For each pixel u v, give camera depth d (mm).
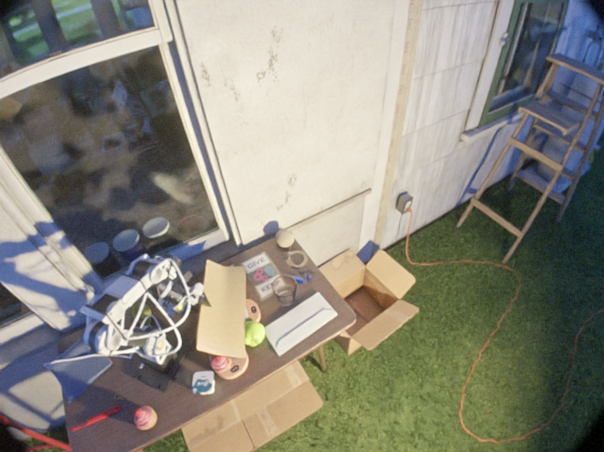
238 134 1012
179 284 973
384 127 1389
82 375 956
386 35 1074
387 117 1359
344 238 1790
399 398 1512
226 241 1390
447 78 1462
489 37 1434
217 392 921
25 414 1262
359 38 1027
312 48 963
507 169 2596
